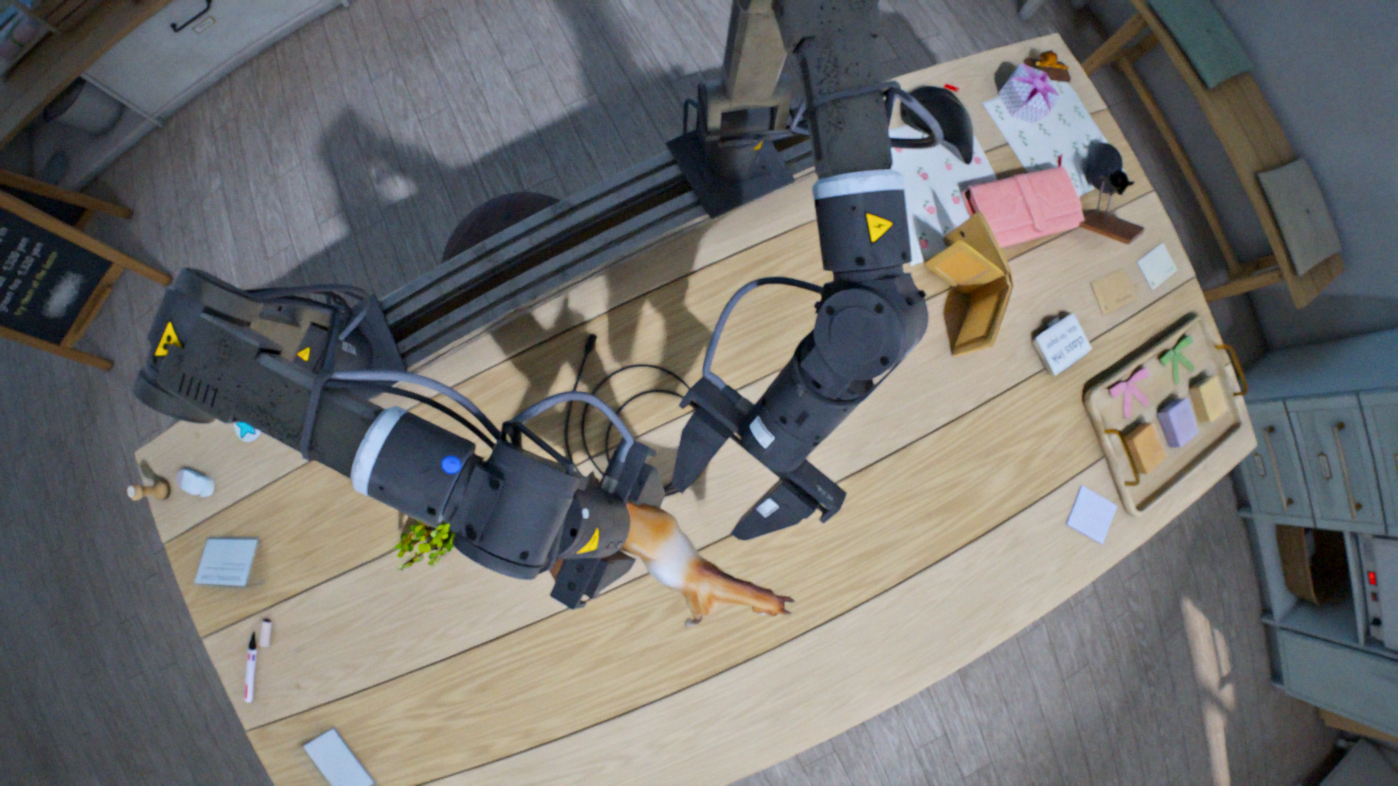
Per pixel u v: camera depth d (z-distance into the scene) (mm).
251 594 718
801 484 424
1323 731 1390
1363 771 1164
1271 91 1099
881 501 731
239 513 727
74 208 1259
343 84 1549
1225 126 1107
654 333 745
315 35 1565
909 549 727
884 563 726
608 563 456
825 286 346
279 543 724
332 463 300
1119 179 655
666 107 1539
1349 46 804
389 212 1517
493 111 1538
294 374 297
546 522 320
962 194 755
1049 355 728
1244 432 738
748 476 733
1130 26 1220
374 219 1515
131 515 1451
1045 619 1440
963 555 726
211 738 1402
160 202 1525
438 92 1544
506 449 318
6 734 1374
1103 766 1402
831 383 355
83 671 1407
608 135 1532
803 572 725
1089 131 771
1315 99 974
